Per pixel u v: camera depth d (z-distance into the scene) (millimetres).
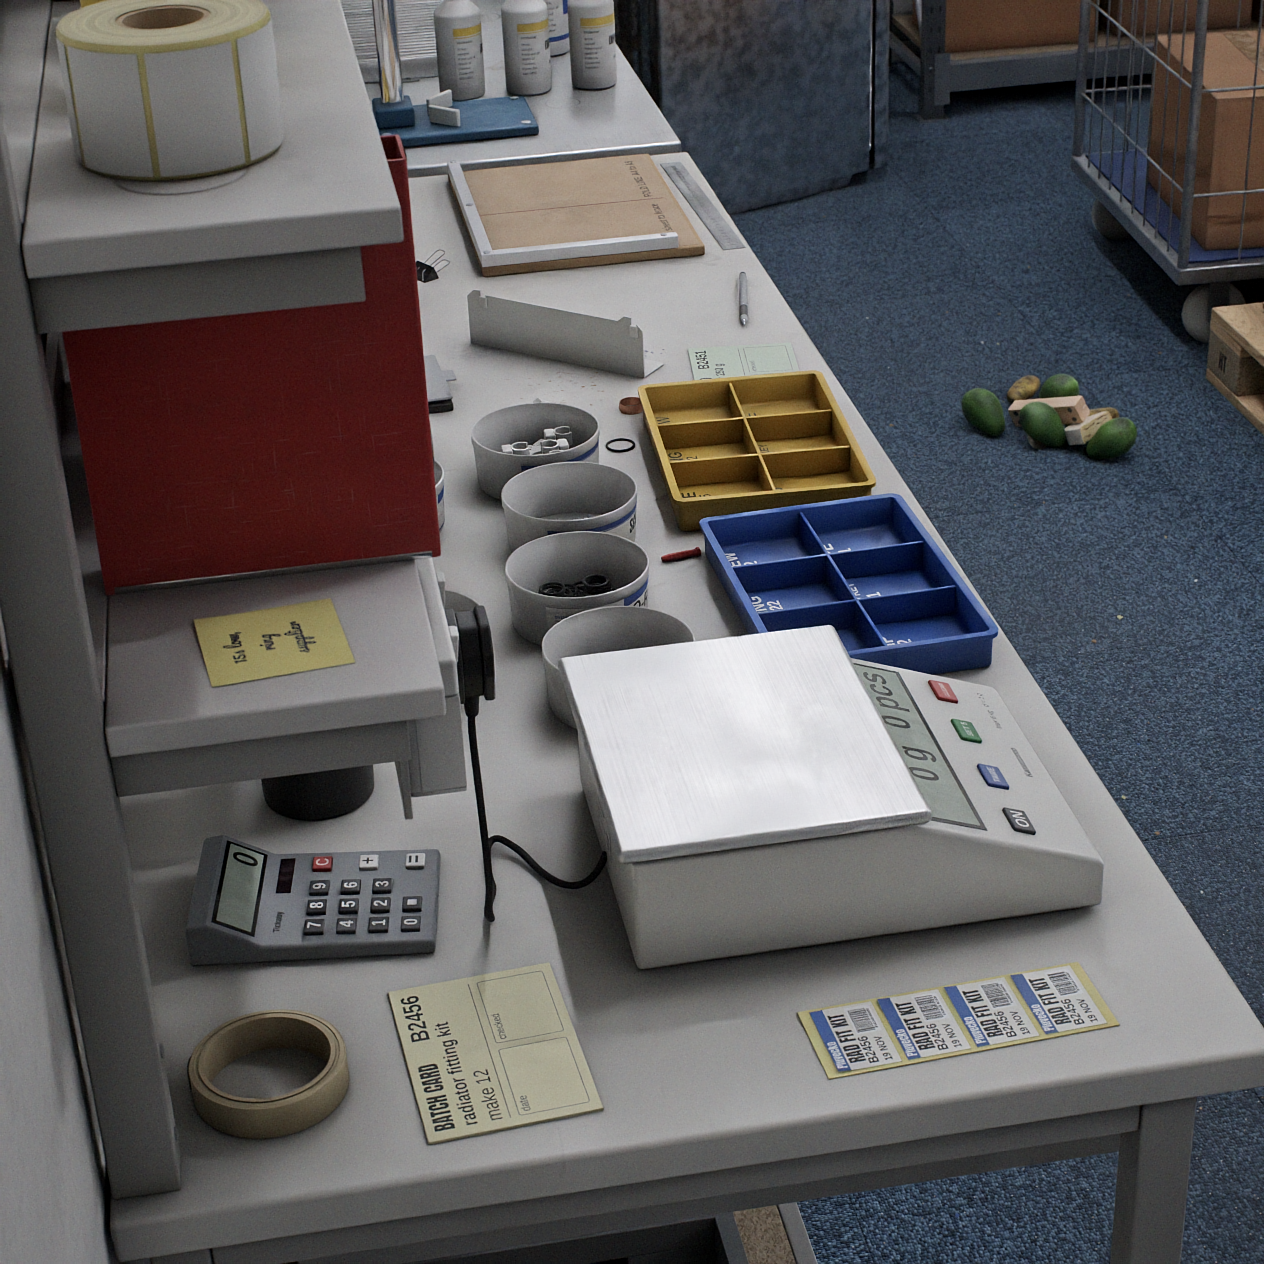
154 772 1248
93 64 1137
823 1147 1411
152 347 1279
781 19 5271
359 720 1240
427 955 1553
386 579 1347
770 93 5336
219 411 1303
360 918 1571
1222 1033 1453
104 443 1300
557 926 1575
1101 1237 2563
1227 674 3580
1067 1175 2649
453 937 1569
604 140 3043
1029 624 3737
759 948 1528
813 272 5112
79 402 1286
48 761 1219
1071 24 6036
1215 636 3681
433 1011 1498
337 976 1538
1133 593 3811
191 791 1738
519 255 2626
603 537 1965
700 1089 1427
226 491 1326
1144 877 1597
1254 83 4397
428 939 1550
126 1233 1349
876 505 2044
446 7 3168
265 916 1574
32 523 1156
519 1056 1456
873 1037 1460
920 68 5973
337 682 1248
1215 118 4483
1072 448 4292
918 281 5041
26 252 1092
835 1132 1407
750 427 2210
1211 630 3698
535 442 2217
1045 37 6043
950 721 1662
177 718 1223
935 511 4094
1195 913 3062
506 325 2431
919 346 4733
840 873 1511
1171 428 4350
